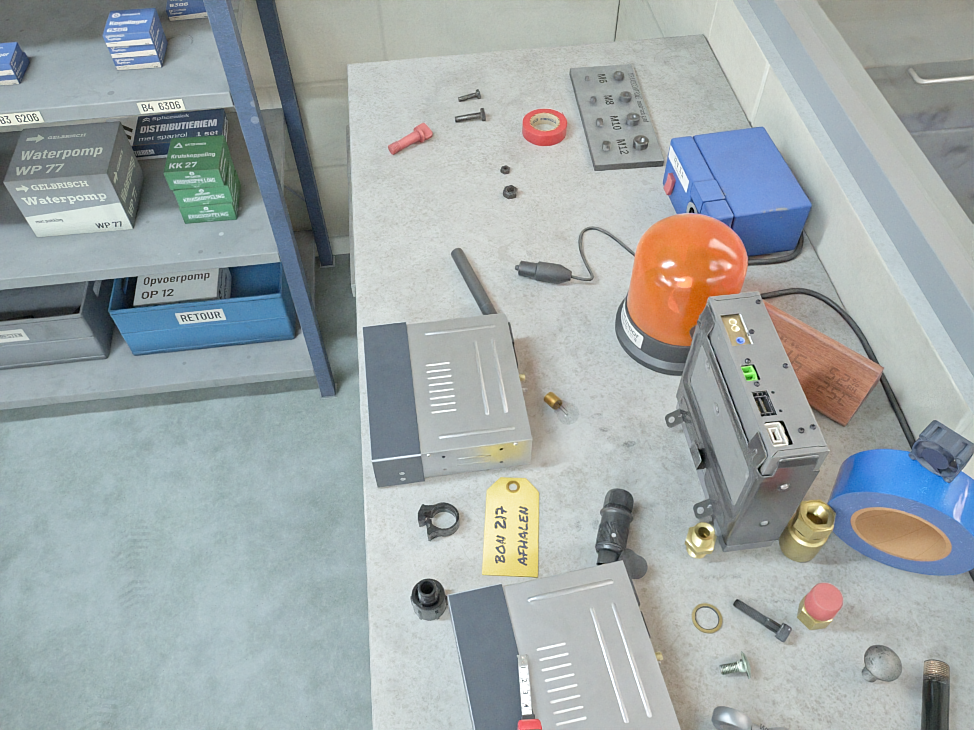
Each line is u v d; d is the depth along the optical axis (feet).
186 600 5.877
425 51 6.364
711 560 2.695
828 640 2.532
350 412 6.833
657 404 3.072
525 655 2.317
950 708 2.406
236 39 4.343
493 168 3.903
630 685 2.289
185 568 6.024
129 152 5.801
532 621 2.403
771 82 3.813
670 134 4.035
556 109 4.172
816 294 3.360
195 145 5.582
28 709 5.443
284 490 6.401
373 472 2.916
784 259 3.484
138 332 6.496
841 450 2.939
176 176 5.449
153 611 5.832
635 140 3.894
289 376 6.657
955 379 2.712
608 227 3.648
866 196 3.235
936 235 2.891
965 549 2.384
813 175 3.509
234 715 5.399
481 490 2.865
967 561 2.424
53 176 5.335
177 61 4.776
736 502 2.511
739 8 4.103
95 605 5.866
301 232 7.575
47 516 6.299
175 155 5.521
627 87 4.209
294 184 7.218
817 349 2.973
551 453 2.951
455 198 3.780
